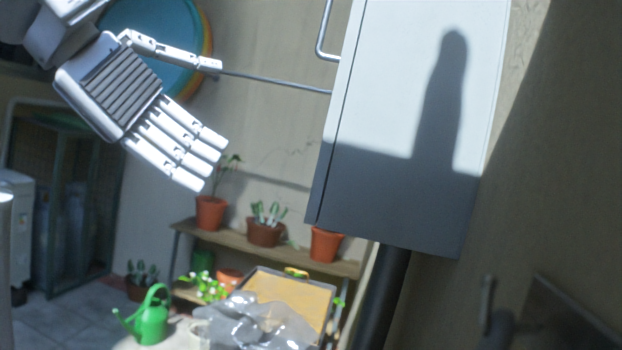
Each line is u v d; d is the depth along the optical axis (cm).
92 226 228.0
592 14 19.3
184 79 211.7
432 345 39.4
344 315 229.0
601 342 12.5
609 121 16.6
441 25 38.7
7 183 150.0
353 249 227.1
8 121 173.2
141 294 216.4
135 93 34.6
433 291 46.2
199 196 220.8
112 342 169.5
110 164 227.1
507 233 28.0
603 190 16.2
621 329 11.9
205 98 235.4
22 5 26.3
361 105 40.0
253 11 230.1
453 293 37.8
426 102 39.1
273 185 231.7
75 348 152.7
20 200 160.8
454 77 38.7
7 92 172.4
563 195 20.4
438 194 39.3
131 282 221.6
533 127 27.2
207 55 225.3
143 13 215.0
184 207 239.3
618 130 15.6
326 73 225.9
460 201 39.0
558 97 23.5
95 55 32.4
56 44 28.5
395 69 39.4
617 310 12.6
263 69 230.4
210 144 40.0
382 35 39.5
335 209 40.6
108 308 200.0
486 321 18.4
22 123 180.9
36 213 187.1
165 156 35.5
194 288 219.0
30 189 167.2
